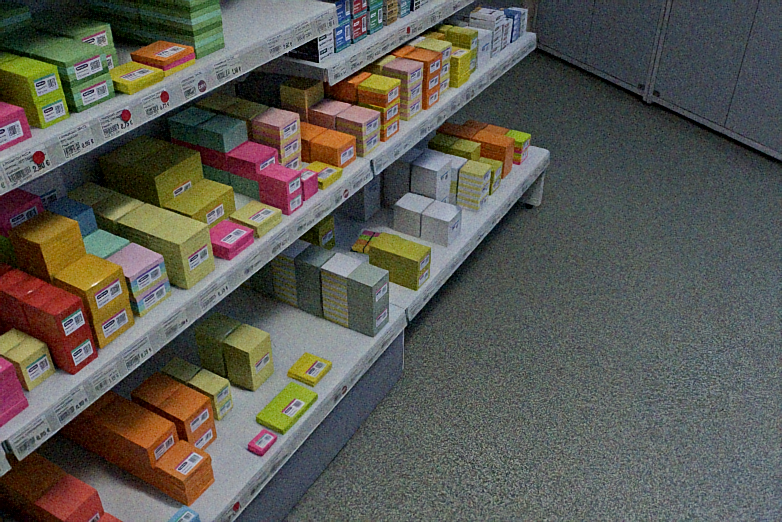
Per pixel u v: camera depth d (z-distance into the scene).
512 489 1.818
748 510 1.771
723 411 2.027
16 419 1.116
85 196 1.448
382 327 1.915
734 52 3.174
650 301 2.414
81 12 1.440
